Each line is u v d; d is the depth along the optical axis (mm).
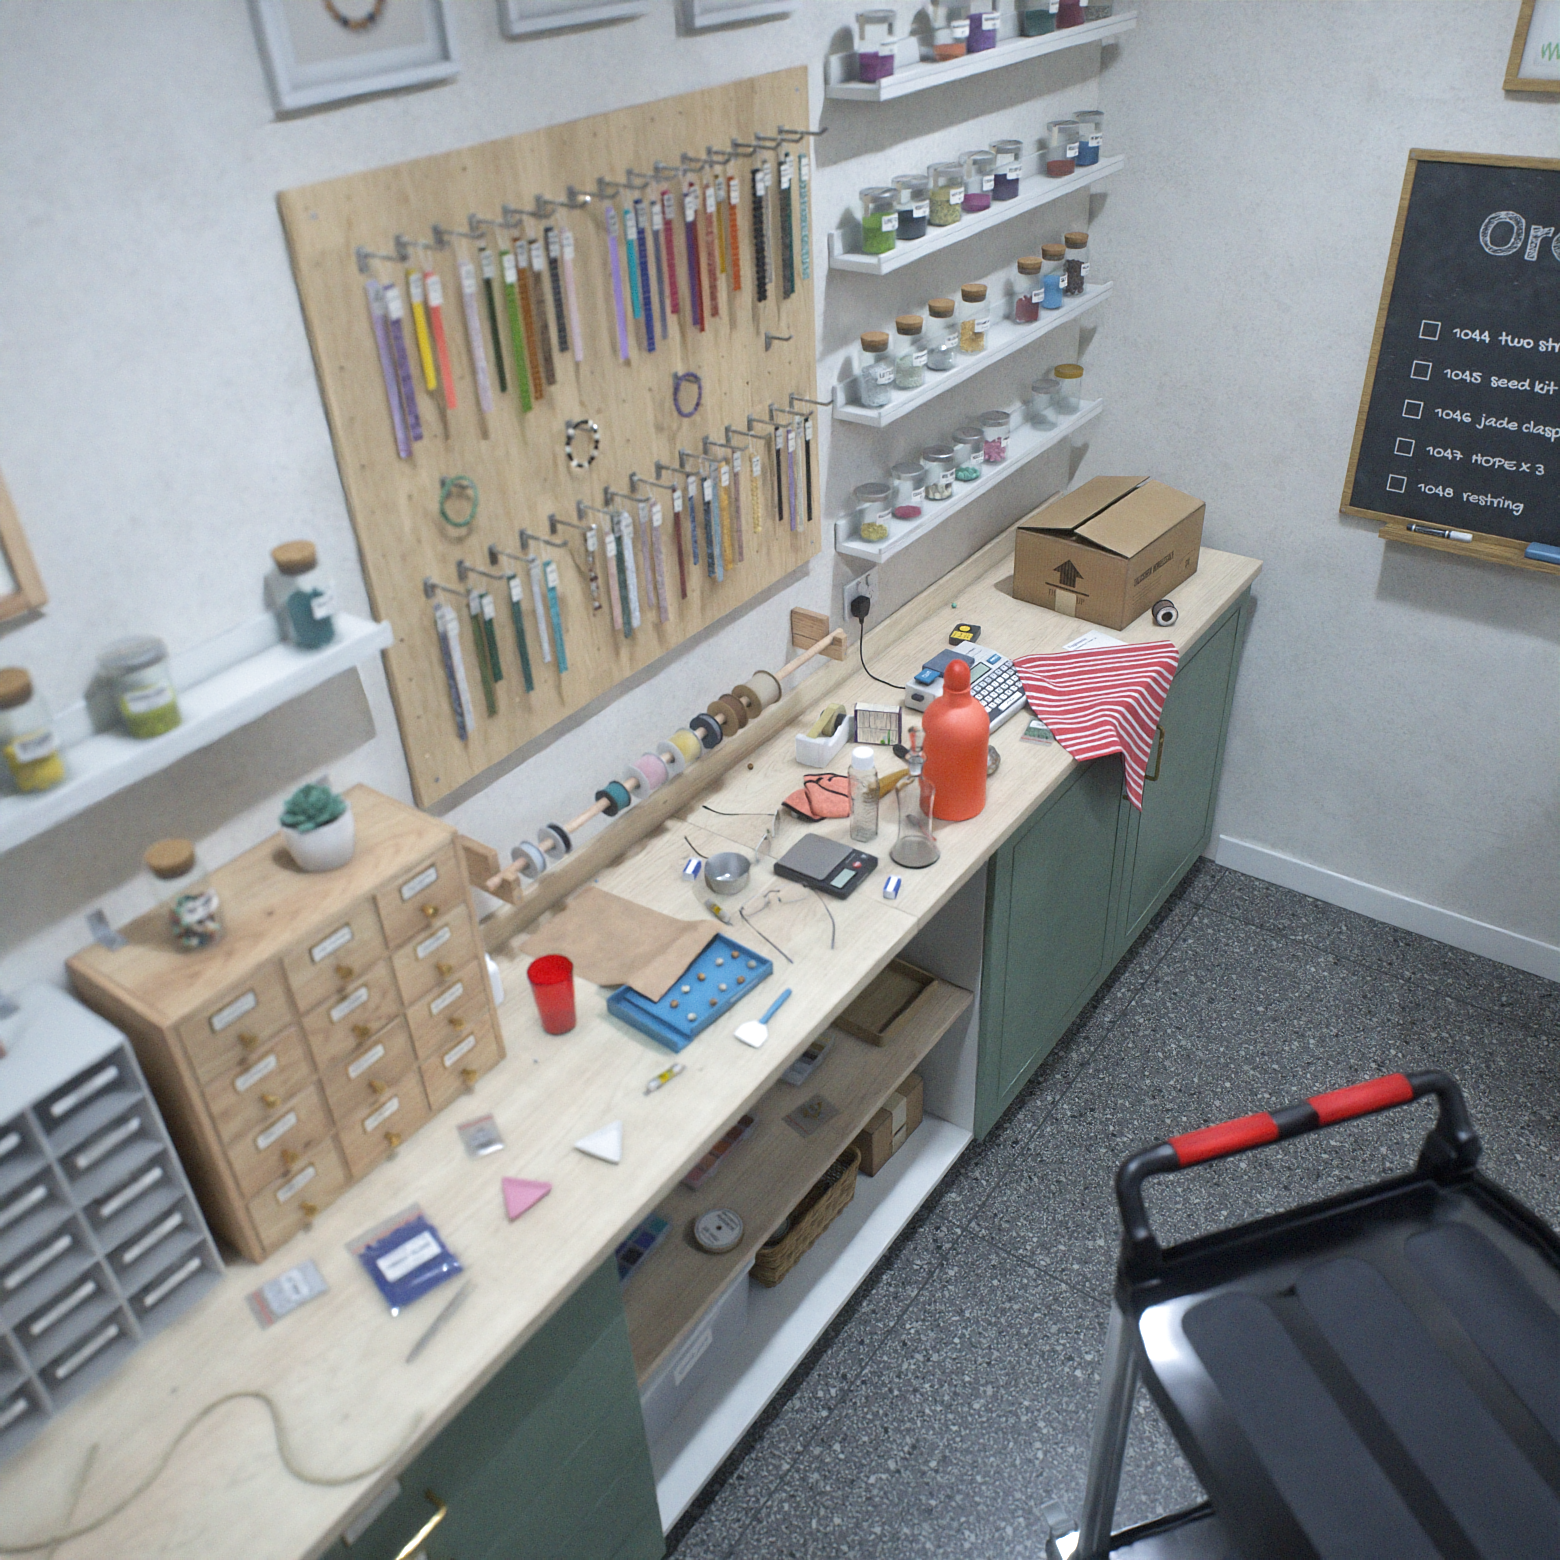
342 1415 1525
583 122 1777
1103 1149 2921
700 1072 1925
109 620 1486
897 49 2294
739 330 2161
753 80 2013
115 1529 1431
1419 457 2889
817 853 2287
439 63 1583
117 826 1569
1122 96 2910
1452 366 2769
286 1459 1479
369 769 1850
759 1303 2526
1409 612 3073
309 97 1465
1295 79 2703
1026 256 2898
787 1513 2317
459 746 1938
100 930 1589
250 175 1463
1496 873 3246
